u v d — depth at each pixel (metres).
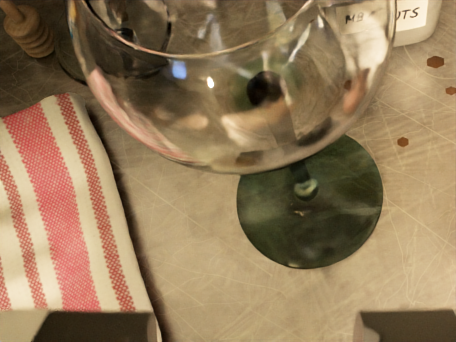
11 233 0.391
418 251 0.379
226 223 0.394
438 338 0.069
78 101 0.407
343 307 0.374
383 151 0.398
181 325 0.380
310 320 0.374
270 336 0.373
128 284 0.370
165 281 0.388
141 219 0.400
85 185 0.393
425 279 0.375
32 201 0.396
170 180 0.405
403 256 0.379
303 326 0.373
